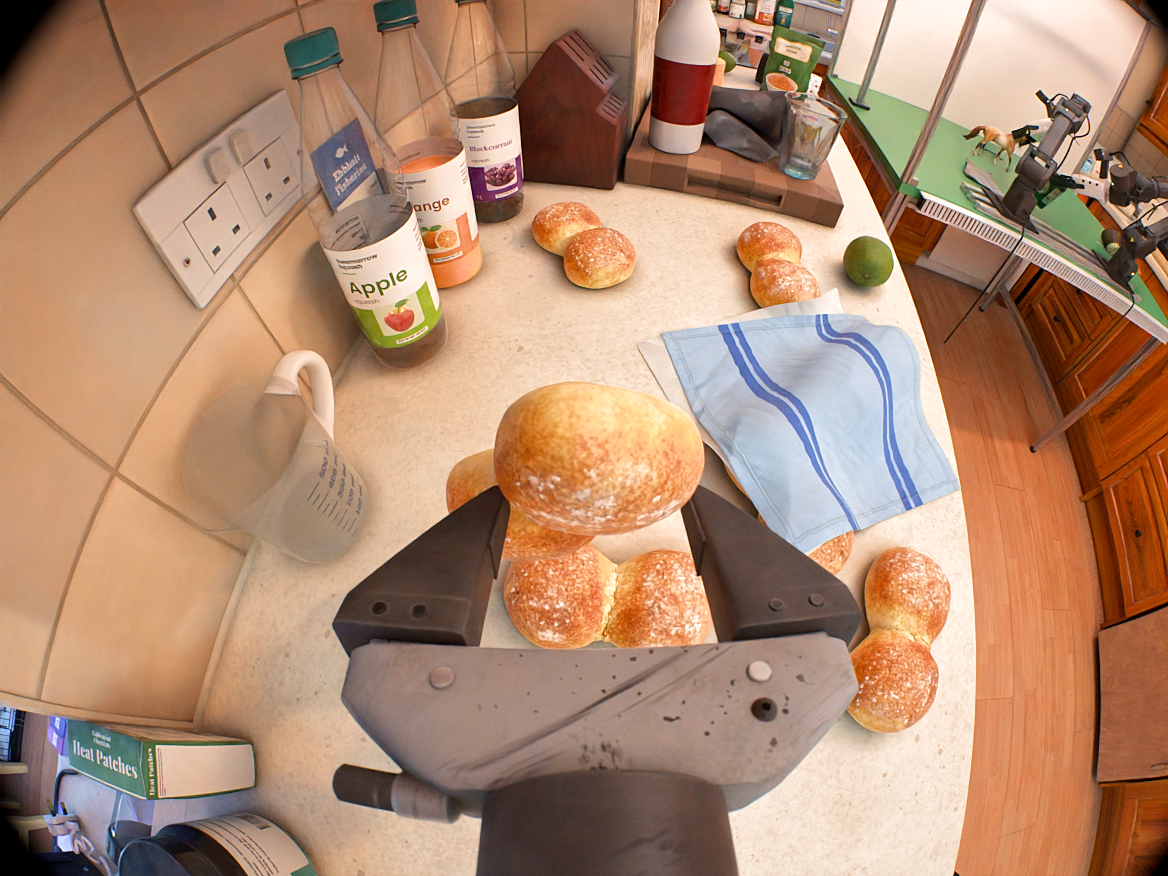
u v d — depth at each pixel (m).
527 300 0.456
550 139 0.516
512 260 0.489
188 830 0.142
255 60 0.189
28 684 0.099
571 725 0.086
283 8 0.184
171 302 0.201
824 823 0.229
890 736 0.258
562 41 0.412
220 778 0.188
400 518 0.337
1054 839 0.684
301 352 0.285
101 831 0.200
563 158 0.538
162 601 0.217
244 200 0.228
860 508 0.345
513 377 0.406
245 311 0.269
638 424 0.135
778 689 0.092
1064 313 1.505
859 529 0.312
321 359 0.306
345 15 0.243
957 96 1.125
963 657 0.284
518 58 0.525
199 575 0.254
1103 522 1.208
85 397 0.151
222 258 0.226
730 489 0.358
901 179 0.806
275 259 0.285
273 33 0.190
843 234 0.554
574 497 0.135
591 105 0.467
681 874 0.051
